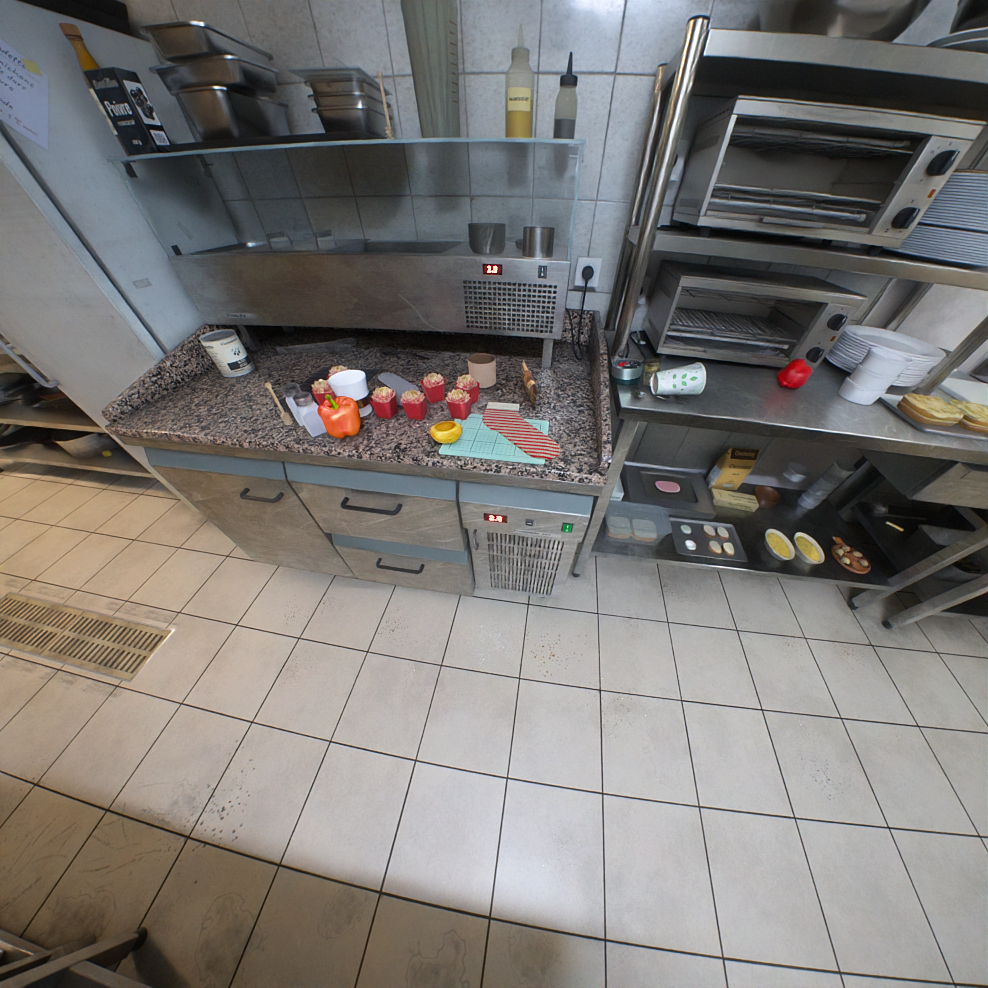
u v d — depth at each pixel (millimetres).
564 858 791
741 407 750
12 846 740
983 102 574
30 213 605
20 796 811
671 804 869
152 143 638
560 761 943
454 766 929
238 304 898
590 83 710
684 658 1162
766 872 766
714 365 928
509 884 756
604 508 1041
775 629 1240
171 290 872
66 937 645
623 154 797
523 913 720
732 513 1393
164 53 550
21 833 759
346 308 873
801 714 1027
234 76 590
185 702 1011
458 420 775
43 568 1345
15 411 1409
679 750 962
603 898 739
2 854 728
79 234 672
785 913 713
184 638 1160
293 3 662
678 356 966
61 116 599
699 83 672
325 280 822
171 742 931
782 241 795
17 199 587
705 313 980
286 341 1165
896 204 595
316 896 727
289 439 717
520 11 640
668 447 1496
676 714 1033
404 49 703
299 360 1036
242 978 629
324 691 1059
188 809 825
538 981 646
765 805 863
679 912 720
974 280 647
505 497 764
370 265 782
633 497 1398
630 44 654
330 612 1259
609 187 852
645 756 952
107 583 1307
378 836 812
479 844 808
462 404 734
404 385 894
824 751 951
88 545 1444
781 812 851
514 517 798
